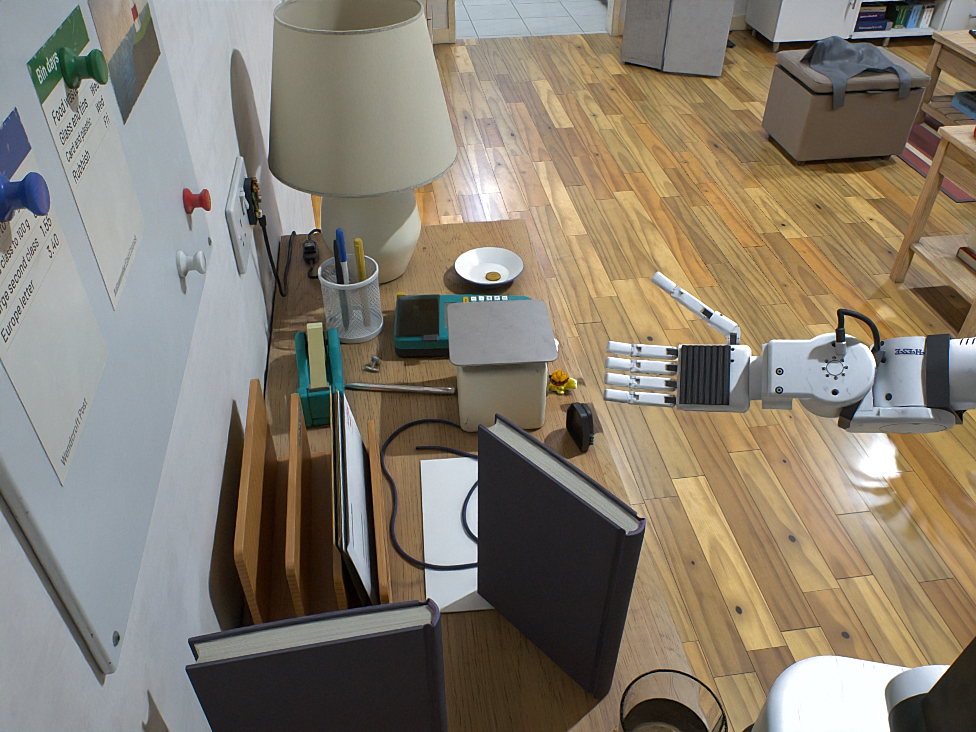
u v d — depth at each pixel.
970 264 2.605
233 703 0.525
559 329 1.158
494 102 4.121
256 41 1.308
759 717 1.283
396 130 1.035
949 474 2.113
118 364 0.488
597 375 2.426
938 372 0.846
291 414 0.849
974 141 2.421
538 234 3.081
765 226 3.131
